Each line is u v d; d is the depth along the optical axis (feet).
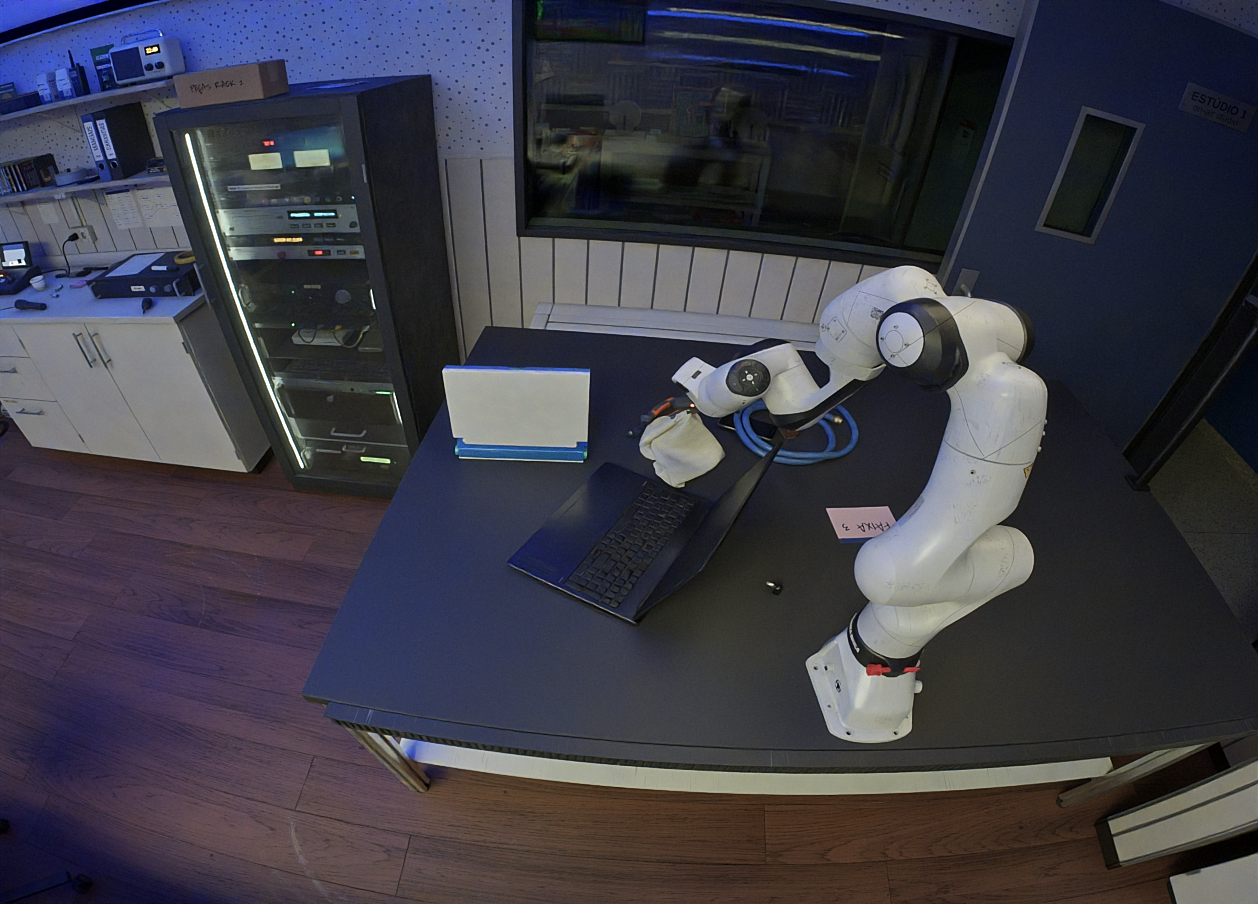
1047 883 3.738
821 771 2.697
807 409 3.152
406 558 3.595
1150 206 4.479
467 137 5.677
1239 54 3.235
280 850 3.989
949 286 5.640
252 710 5.020
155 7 4.546
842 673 2.819
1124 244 4.819
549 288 6.920
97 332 5.766
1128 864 3.531
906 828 4.325
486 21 4.806
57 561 6.153
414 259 5.609
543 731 2.751
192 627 5.686
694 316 6.890
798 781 4.112
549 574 3.487
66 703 4.717
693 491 4.176
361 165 4.269
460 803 4.521
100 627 5.511
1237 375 8.570
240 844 3.970
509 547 3.711
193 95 3.918
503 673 3.005
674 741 2.728
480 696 2.888
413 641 3.127
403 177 4.999
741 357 3.262
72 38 4.683
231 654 5.486
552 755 2.755
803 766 2.620
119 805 4.022
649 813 4.527
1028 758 2.561
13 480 7.221
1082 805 4.287
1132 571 3.577
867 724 2.690
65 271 6.725
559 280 6.835
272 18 4.741
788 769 2.663
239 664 5.406
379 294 5.134
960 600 2.278
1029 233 5.035
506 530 3.823
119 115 5.041
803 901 3.867
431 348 6.478
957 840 4.184
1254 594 6.201
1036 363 6.003
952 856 4.070
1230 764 4.154
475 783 4.683
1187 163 4.079
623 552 3.645
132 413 6.693
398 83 4.470
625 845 4.292
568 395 3.957
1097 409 6.209
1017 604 3.388
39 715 4.545
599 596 3.375
